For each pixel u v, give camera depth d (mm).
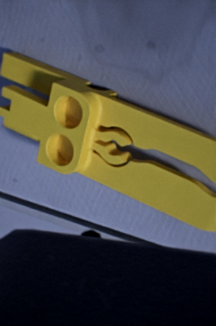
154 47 263
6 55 288
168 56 261
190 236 272
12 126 280
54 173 300
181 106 262
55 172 299
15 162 310
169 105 265
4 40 298
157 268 56
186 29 255
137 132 259
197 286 54
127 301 51
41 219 309
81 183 294
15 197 324
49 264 54
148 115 255
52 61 288
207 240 269
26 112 275
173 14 256
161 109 267
